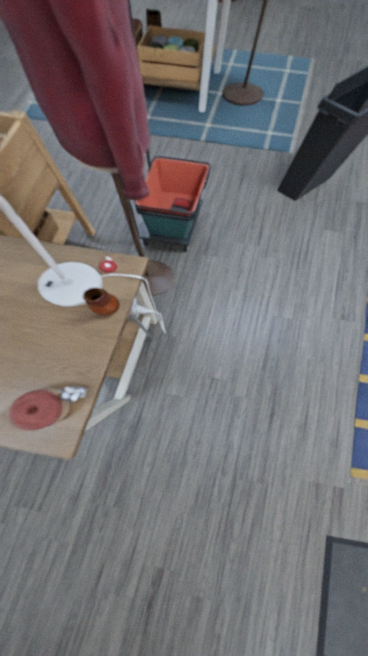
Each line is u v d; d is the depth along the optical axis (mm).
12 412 481
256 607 1039
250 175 1680
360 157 1726
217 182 1663
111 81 319
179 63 1608
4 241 664
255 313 1403
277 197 1629
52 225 1262
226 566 1077
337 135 1165
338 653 993
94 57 291
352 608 1033
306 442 1216
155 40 1609
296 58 2011
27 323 600
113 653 997
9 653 997
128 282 631
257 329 1377
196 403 1267
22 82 1934
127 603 1042
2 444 525
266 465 1188
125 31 354
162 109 1847
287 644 1006
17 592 1051
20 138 848
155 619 1027
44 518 1126
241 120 1817
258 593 1052
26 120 843
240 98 1848
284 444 1214
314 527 1118
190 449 1207
